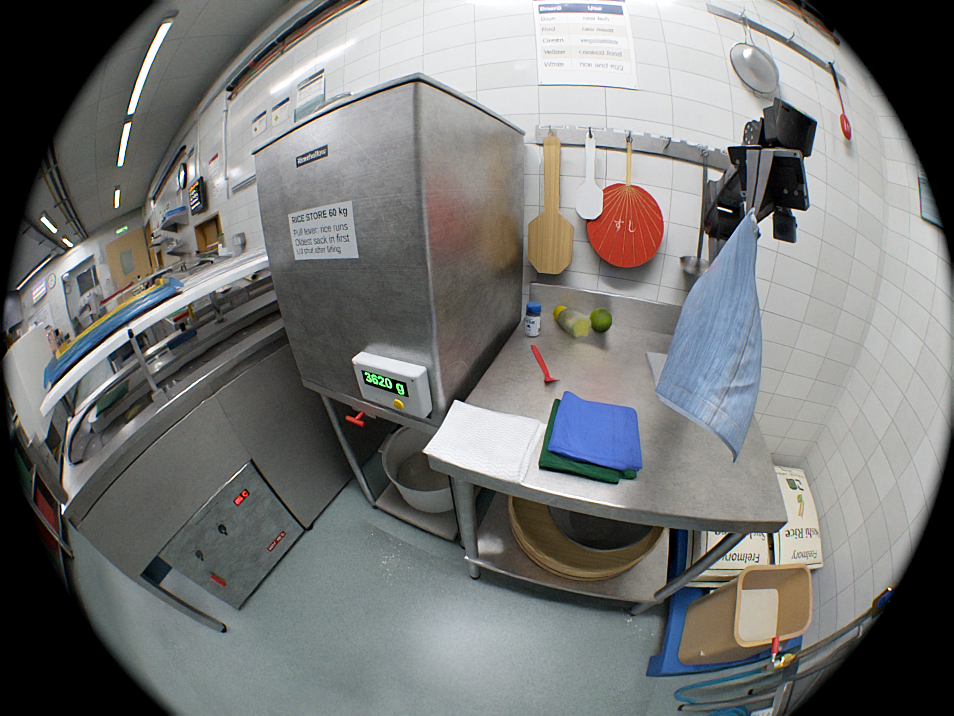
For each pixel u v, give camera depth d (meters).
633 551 0.718
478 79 0.695
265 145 0.427
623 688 0.429
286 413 0.883
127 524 0.271
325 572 0.846
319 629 0.631
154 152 1.422
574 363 0.727
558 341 0.827
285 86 0.885
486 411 0.574
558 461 0.453
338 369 0.654
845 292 0.460
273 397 0.825
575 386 0.647
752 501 0.324
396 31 0.645
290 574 0.802
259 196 0.504
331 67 0.787
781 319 0.653
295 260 0.545
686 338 0.303
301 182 0.444
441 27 0.607
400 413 0.632
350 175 0.403
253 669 0.377
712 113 0.483
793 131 0.142
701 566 0.437
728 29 0.259
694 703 0.251
